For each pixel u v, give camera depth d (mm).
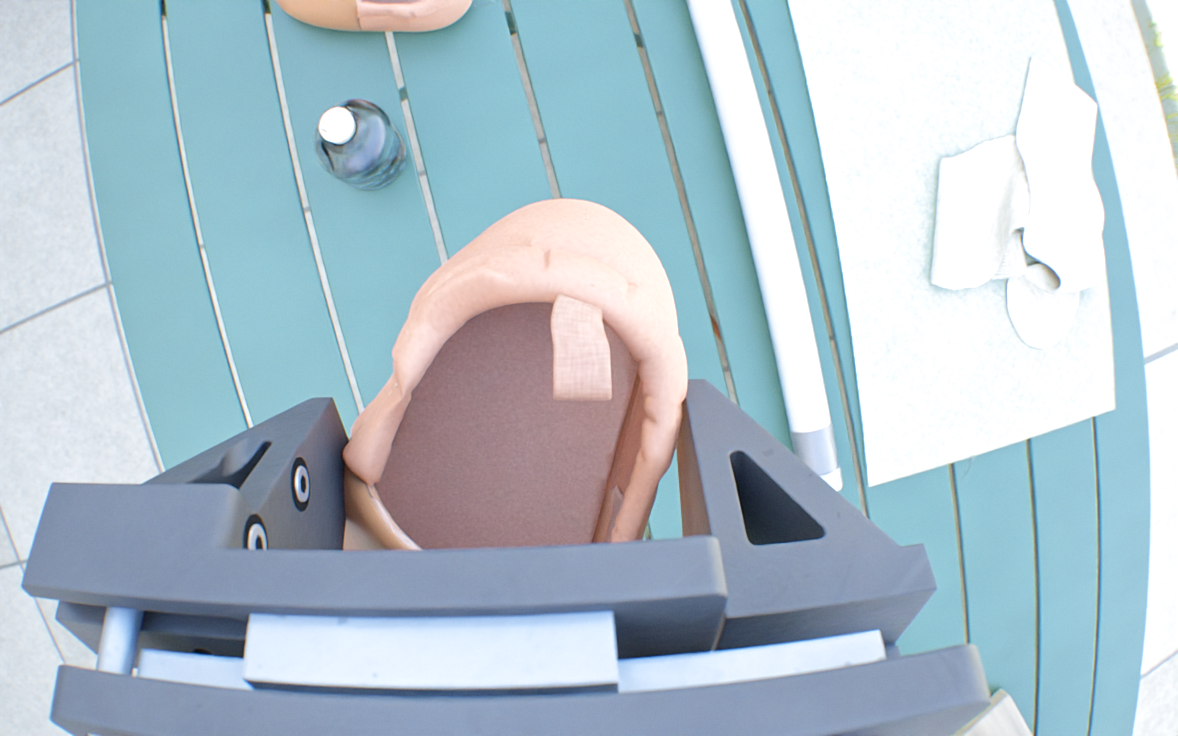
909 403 465
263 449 113
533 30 409
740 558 108
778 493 119
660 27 418
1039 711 525
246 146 393
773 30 428
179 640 83
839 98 435
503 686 73
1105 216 477
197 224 1054
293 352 412
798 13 426
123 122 378
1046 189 450
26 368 1029
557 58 413
